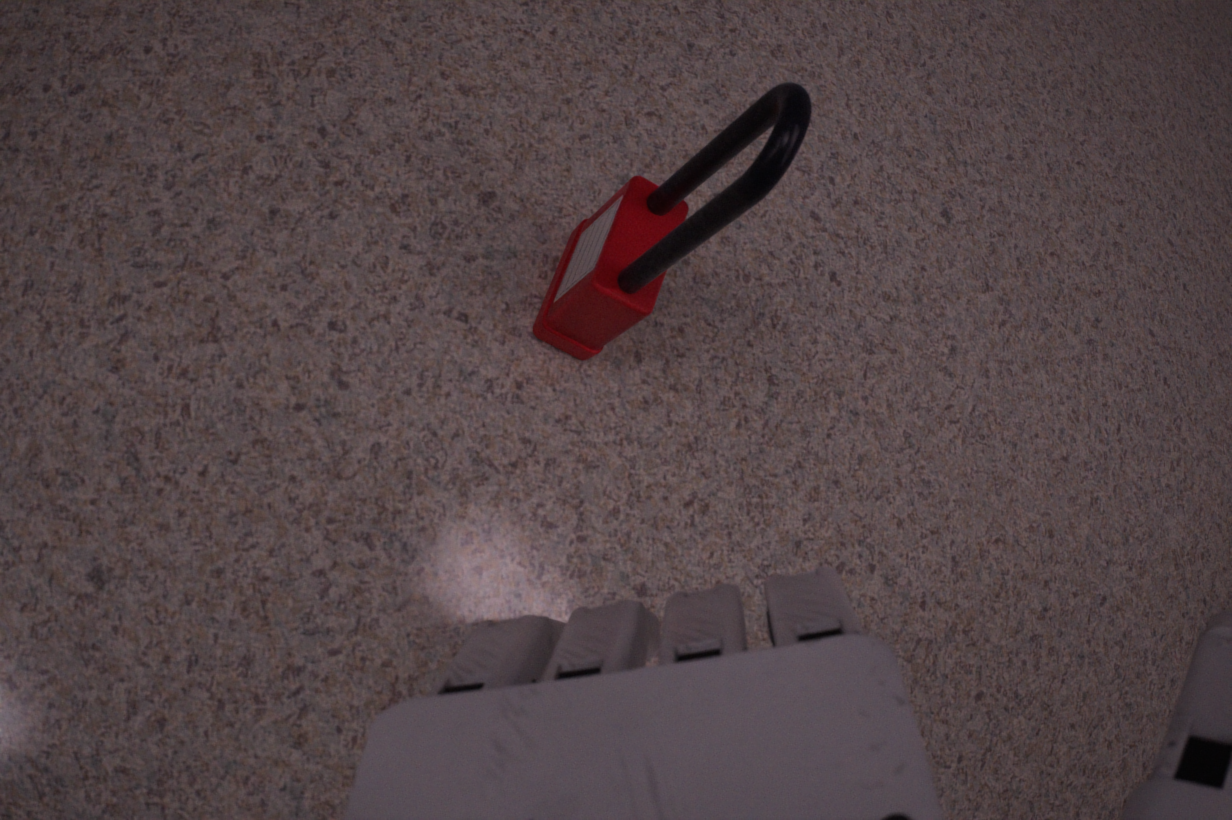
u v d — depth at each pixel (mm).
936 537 385
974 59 464
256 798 269
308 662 285
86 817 247
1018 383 423
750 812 124
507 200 345
